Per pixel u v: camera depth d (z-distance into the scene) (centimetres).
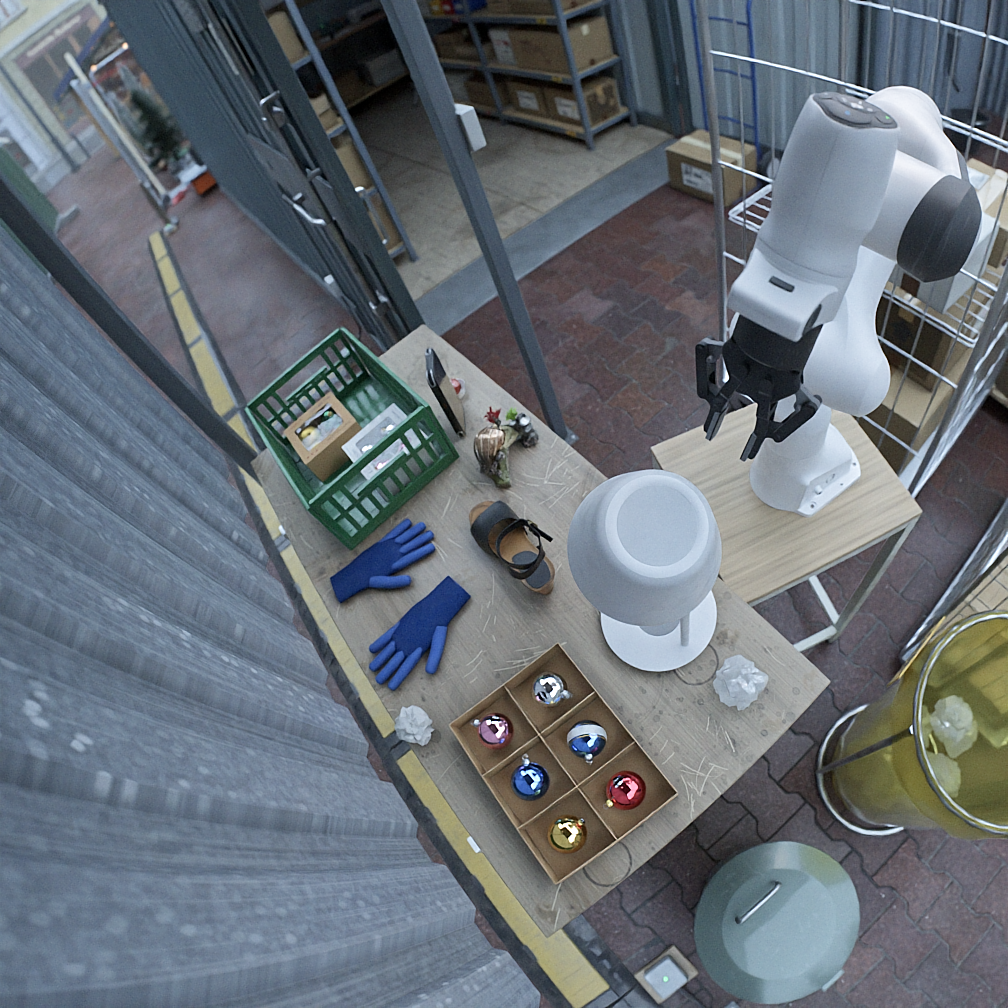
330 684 198.4
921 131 46.0
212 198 517.9
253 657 74.6
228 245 427.4
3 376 50.8
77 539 50.4
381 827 67.4
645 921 134.2
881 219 39.7
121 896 25.4
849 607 135.6
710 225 271.2
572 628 96.2
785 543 98.4
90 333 89.9
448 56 384.6
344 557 116.6
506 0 286.8
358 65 481.9
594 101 321.4
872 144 31.9
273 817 48.6
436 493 118.5
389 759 175.8
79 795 29.6
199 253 441.6
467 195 135.8
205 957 27.2
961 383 109.3
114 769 33.4
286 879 41.6
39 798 26.3
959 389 110.7
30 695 30.2
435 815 161.1
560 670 92.6
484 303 282.0
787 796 141.3
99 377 82.1
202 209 509.0
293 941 35.6
